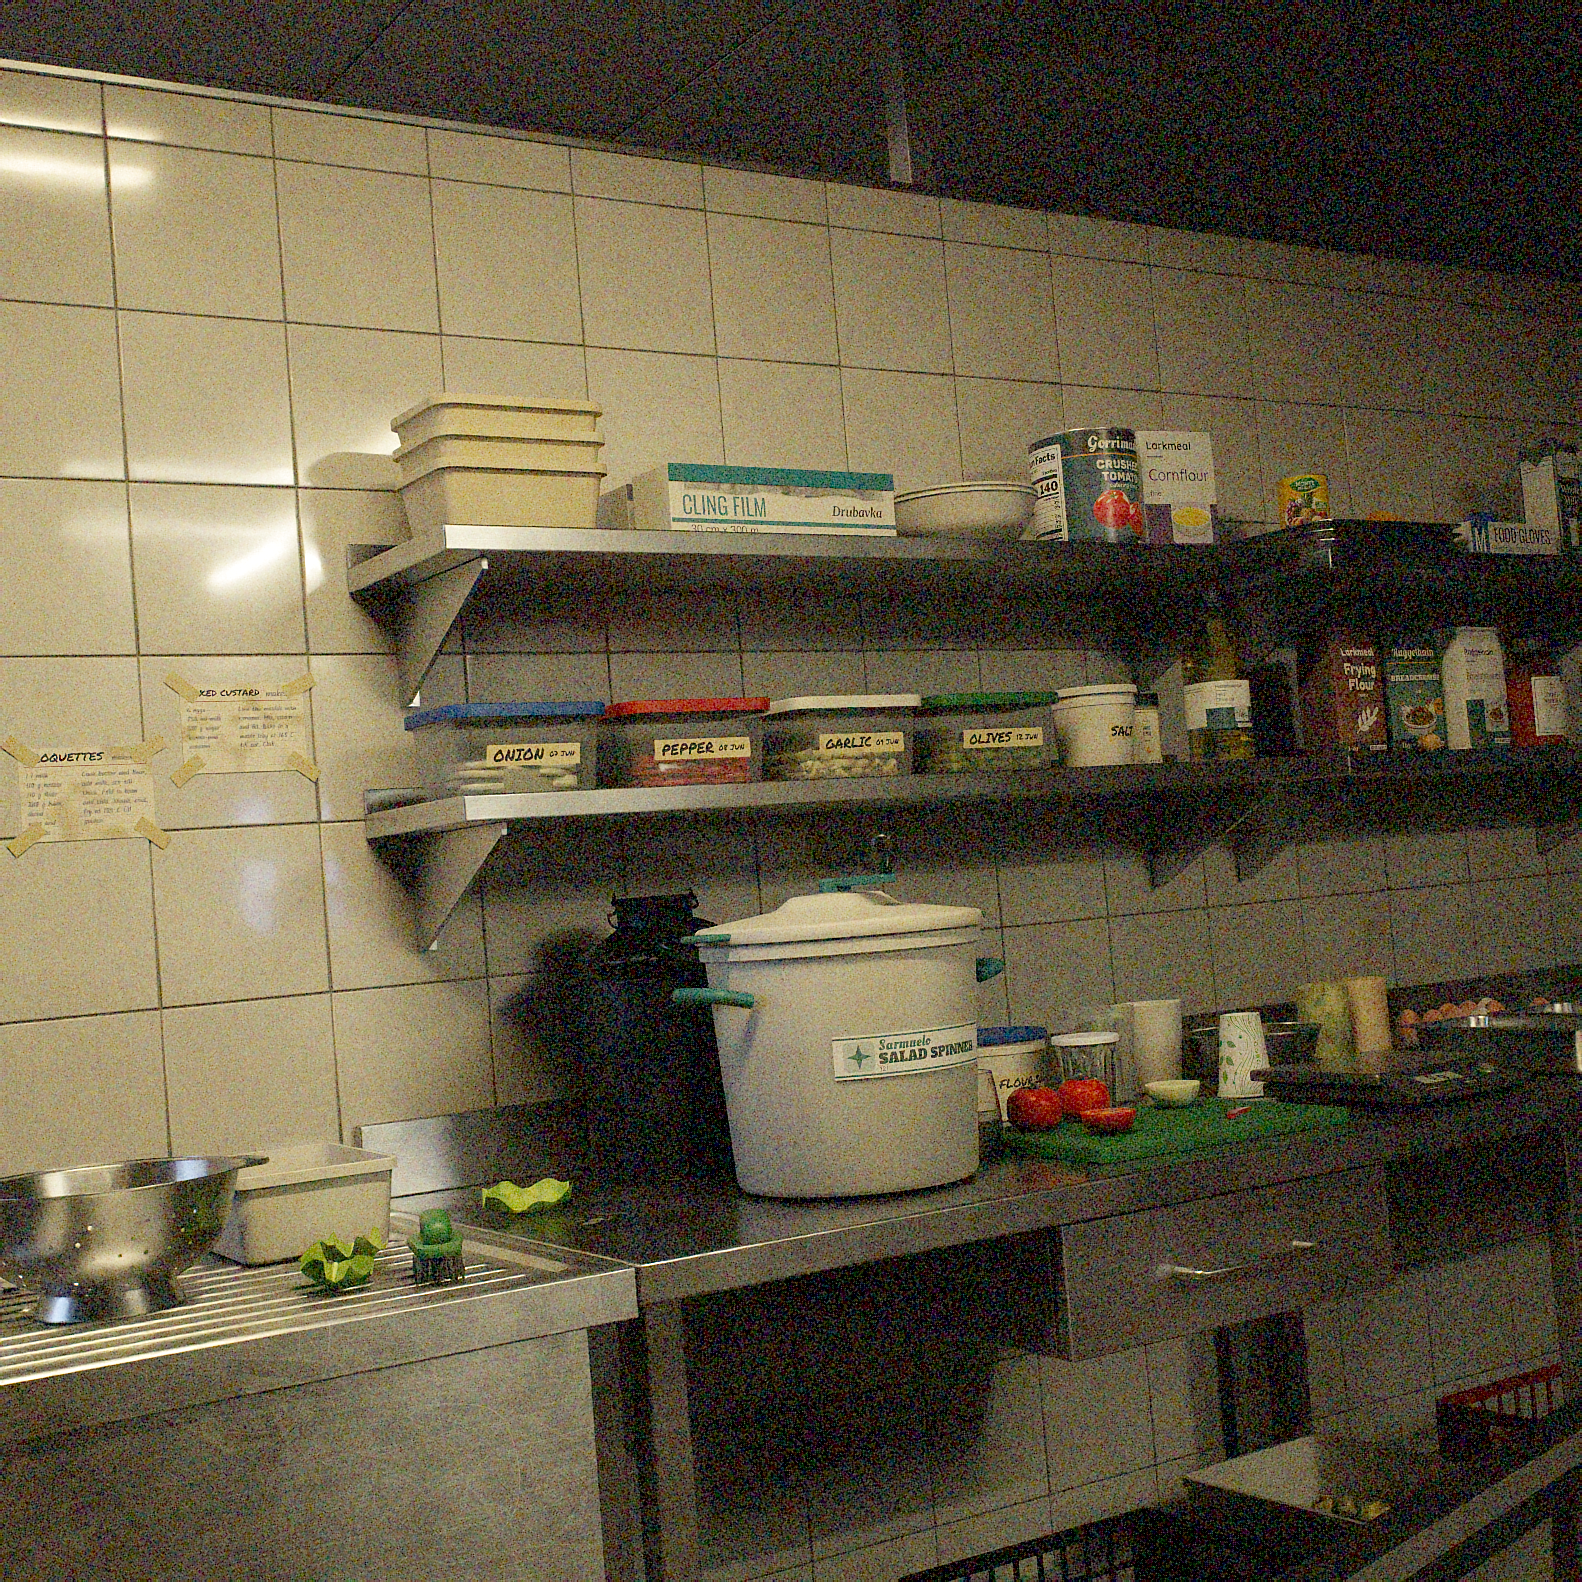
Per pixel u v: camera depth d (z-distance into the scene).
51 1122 2.334
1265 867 3.348
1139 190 4.737
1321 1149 2.391
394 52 3.665
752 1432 2.769
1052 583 2.980
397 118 2.655
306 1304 1.883
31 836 2.348
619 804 2.405
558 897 2.687
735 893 2.826
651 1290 1.927
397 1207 2.431
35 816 2.352
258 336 2.539
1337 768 3.059
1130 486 2.964
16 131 2.408
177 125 2.509
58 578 2.389
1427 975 3.524
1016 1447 2.993
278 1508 1.734
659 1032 2.475
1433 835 3.562
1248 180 4.727
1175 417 3.329
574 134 4.118
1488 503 3.710
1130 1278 2.243
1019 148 4.402
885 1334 2.892
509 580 2.566
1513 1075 2.682
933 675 3.033
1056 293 3.219
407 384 2.638
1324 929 3.406
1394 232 5.221
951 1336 2.950
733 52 3.781
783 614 2.905
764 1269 1.992
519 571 2.504
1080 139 4.376
